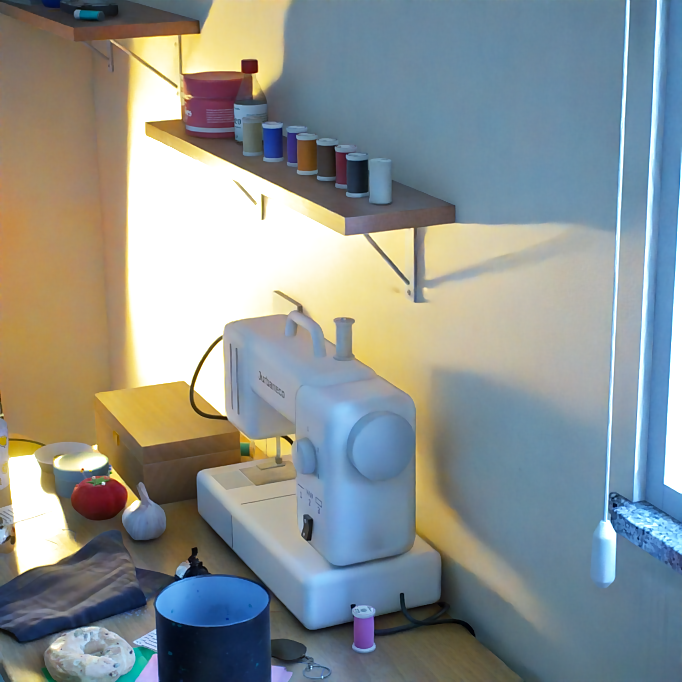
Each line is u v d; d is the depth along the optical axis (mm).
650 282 1396
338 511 1717
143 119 2641
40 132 2867
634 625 1481
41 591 1844
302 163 1845
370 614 1698
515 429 1637
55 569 1890
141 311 2802
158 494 2093
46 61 2837
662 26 1329
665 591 1427
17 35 2803
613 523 1446
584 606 1559
